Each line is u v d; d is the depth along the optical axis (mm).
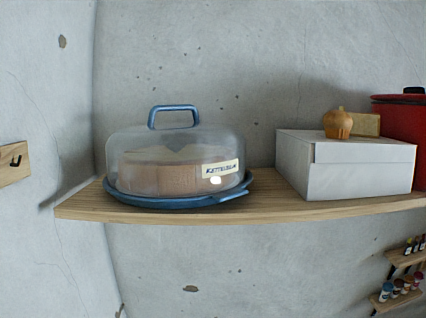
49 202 500
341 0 641
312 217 422
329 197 457
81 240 640
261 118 731
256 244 814
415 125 454
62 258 527
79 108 649
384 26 648
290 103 720
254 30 680
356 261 829
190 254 825
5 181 335
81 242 639
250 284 850
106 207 447
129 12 667
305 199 463
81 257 626
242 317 888
